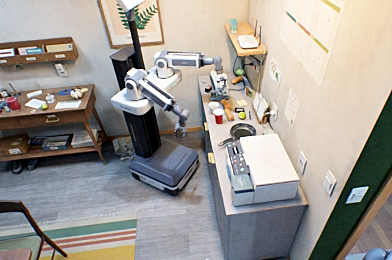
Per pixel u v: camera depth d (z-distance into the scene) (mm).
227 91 2464
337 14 1118
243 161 1663
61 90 2666
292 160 1786
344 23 1080
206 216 2426
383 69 901
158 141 2682
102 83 2745
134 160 2633
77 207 2560
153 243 2259
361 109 1035
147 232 2336
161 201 2567
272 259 2116
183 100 2998
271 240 1856
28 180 2839
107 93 2827
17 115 2384
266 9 1961
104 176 2832
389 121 972
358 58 1020
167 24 2438
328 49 1213
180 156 2644
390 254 1405
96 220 2442
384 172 1179
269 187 1528
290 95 1697
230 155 1734
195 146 3108
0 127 2469
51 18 2292
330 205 1352
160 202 2559
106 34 2432
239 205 1616
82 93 2546
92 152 3112
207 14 2422
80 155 3084
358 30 1002
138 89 1906
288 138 1813
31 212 2542
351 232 1530
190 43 2579
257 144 1734
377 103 946
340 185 1241
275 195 1587
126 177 2808
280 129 1948
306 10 1374
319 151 1404
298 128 1634
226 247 1849
